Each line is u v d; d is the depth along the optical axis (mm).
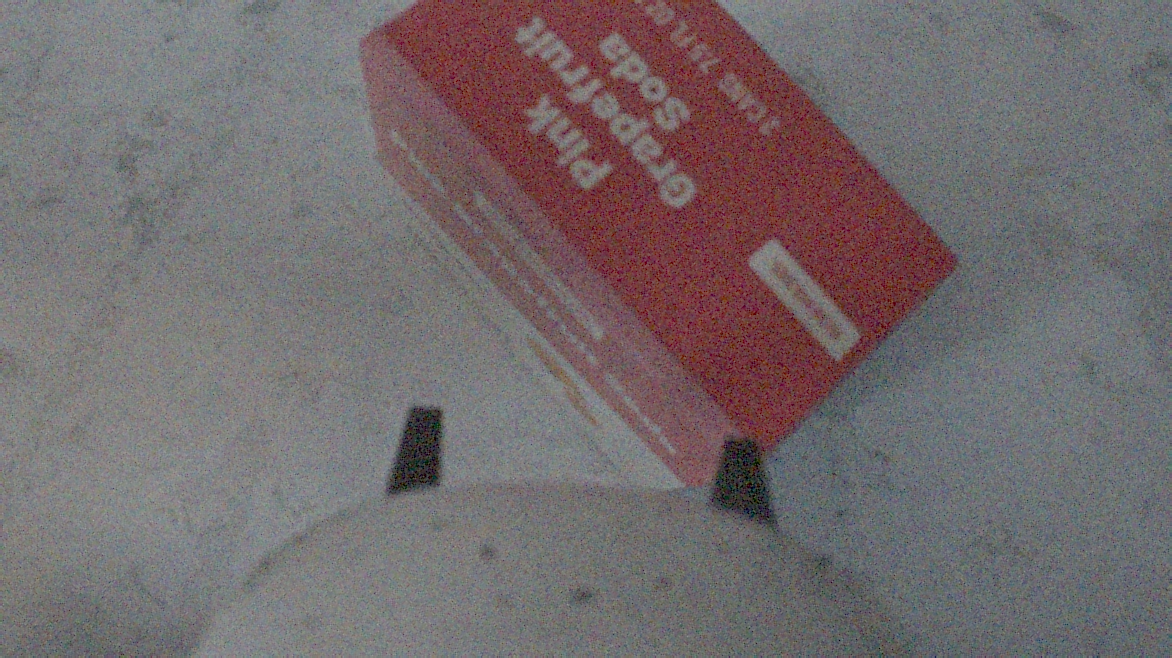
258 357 230
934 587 239
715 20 168
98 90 240
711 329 154
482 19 162
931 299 257
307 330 233
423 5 161
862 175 164
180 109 241
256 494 222
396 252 240
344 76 250
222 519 220
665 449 179
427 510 81
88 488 217
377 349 234
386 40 158
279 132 244
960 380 253
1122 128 281
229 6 250
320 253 238
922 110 271
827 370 155
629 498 84
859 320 158
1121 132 280
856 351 157
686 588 73
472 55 160
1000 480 248
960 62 277
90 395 222
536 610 69
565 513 80
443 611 70
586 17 164
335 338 233
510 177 155
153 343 227
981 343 257
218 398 226
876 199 164
